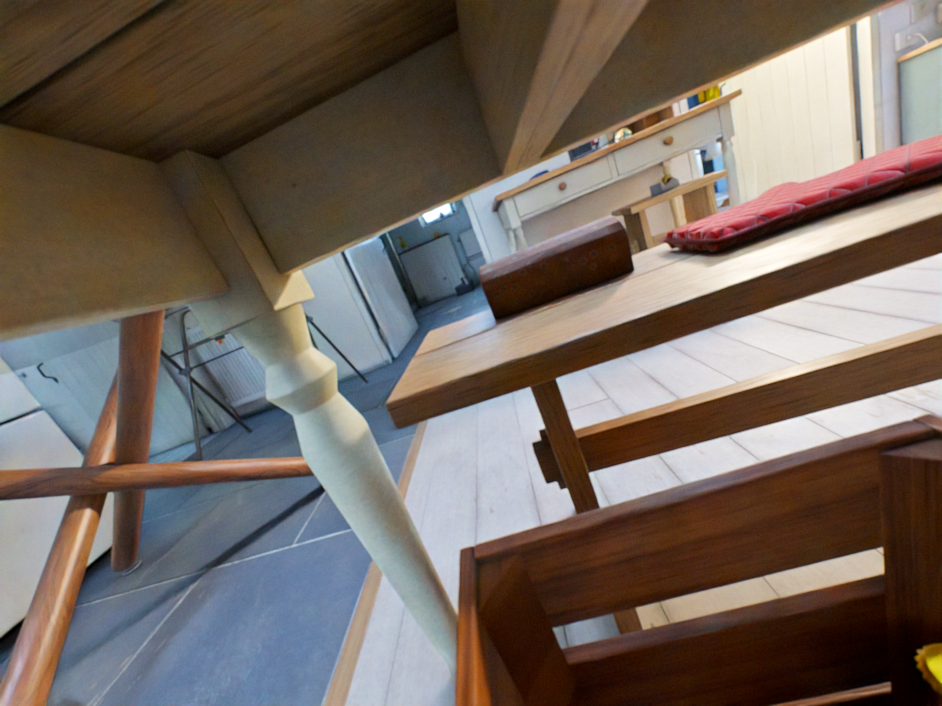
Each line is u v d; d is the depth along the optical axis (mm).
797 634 240
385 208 286
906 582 215
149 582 994
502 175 270
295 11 178
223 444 2137
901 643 234
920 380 403
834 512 209
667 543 219
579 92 145
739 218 355
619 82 249
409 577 385
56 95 170
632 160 1464
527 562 227
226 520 1168
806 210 329
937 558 199
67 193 189
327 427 331
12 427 1108
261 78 215
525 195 1533
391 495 373
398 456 1119
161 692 631
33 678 557
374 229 291
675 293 298
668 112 1773
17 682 547
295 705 518
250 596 777
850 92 1859
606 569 227
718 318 276
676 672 255
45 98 169
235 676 603
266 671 589
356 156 275
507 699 194
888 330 777
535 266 436
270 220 295
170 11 153
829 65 1904
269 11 172
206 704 575
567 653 262
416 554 391
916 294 859
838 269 257
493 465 878
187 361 1771
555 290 445
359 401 1865
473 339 421
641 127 1803
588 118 257
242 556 935
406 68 254
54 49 148
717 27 236
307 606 686
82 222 191
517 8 104
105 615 925
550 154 267
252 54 194
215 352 2392
